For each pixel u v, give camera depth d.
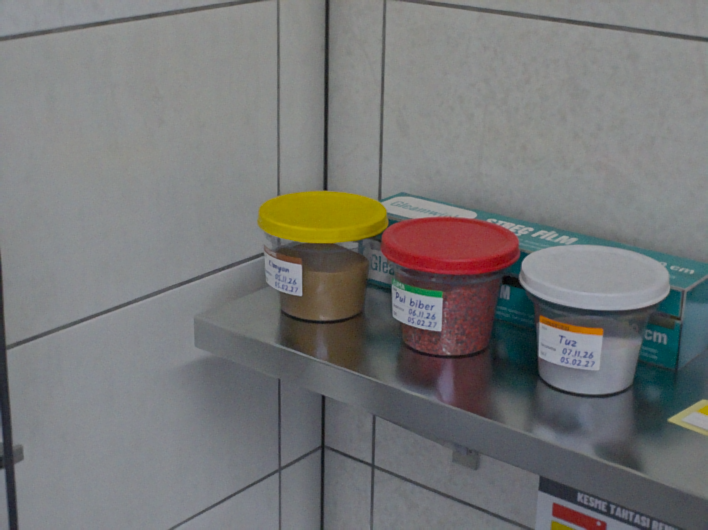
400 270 1.066
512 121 1.170
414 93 1.231
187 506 1.279
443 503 1.345
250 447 1.336
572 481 0.907
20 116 1.013
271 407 1.349
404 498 1.379
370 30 1.244
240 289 1.267
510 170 1.185
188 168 1.172
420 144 1.242
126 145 1.107
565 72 1.123
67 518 1.154
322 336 1.079
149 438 1.214
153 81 1.114
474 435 0.952
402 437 1.358
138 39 1.090
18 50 0.997
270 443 1.361
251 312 1.126
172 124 1.143
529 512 1.276
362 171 1.297
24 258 1.049
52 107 1.035
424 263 1.002
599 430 0.928
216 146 1.194
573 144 1.136
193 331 1.227
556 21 1.117
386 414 1.003
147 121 1.119
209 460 1.290
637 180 1.106
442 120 1.219
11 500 0.932
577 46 1.109
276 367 1.067
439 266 0.999
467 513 1.328
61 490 1.140
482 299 1.031
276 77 1.236
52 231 1.065
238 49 1.187
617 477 0.882
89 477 1.164
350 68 1.272
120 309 1.147
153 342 1.188
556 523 1.256
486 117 1.187
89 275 1.108
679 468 0.877
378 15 1.234
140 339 1.174
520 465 0.932
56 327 1.093
